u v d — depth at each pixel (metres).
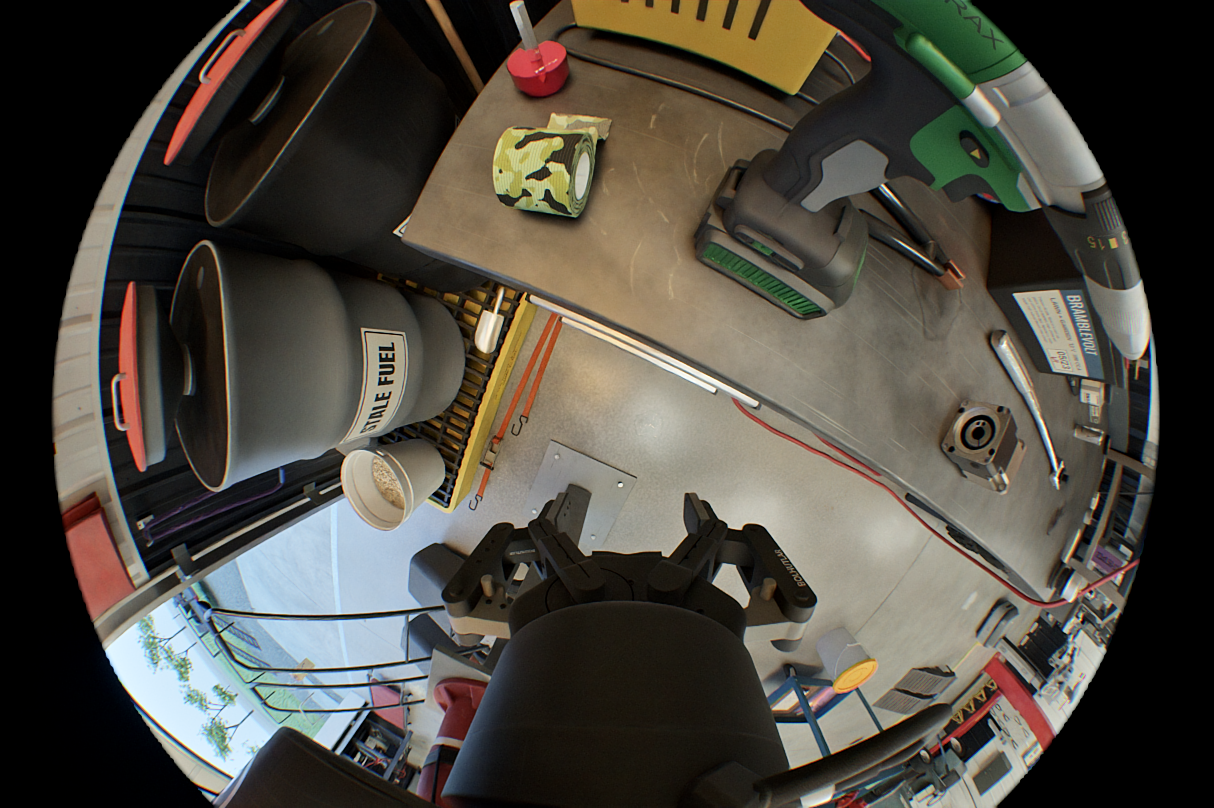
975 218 0.144
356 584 1.424
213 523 0.488
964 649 1.267
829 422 0.203
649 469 1.118
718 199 0.134
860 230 0.114
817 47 0.085
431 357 0.754
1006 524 0.202
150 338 0.125
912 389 0.191
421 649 1.168
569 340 1.048
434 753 0.219
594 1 0.106
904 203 0.147
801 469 1.072
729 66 0.139
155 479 0.270
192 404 0.262
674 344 0.202
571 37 0.151
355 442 0.979
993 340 0.161
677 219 0.185
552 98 0.169
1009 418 0.128
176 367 0.195
